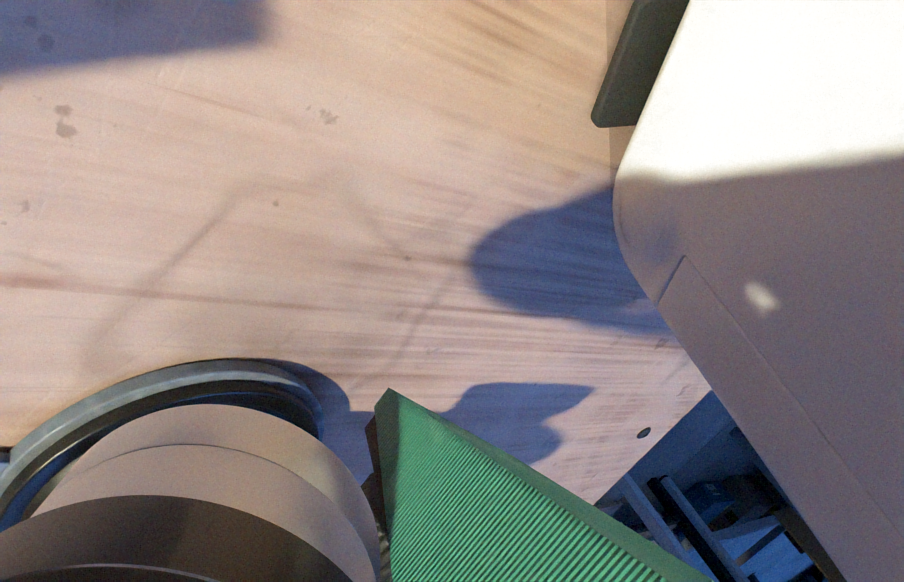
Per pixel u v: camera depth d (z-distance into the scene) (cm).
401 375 18.1
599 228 17.8
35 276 11.4
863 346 10.7
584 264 18.6
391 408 5.6
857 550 11.2
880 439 10.6
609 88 14.2
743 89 11.9
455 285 16.6
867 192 10.3
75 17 9.1
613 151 16.0
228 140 11.3
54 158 10.2
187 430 7.0
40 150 10.1
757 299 12.3
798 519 381.7
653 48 13.8
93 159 10.5
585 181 16.3
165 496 5.4
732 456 377.8
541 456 25.9
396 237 14.6
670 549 243.8
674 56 13.2
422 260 15.5
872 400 10.7
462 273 16.5
